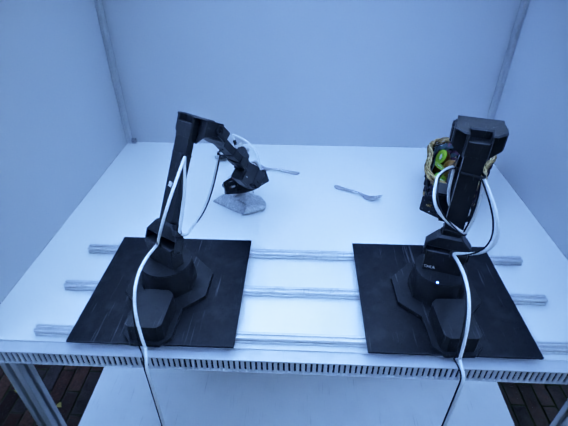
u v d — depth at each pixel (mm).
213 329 978
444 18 1519
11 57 1093
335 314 1050
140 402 1532
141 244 1231
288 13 1531
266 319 1037
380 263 1166
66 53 1348
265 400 1539
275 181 1578
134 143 1839
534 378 939
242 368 963
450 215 924
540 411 1751
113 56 1640
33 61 1184
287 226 1348
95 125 1552
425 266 1023
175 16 1553
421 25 1536
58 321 1030
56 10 1288
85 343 982
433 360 945
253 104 1734
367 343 947
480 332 905
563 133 1254
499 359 948
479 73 1625
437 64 1612
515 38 1533
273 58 1625
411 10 1509
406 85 1663
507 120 1594
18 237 1139
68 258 1220
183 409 1510
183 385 1588
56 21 1289
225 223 1361
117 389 1574
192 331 973
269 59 1628
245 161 1159
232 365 958
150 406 1519
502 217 1391
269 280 1148
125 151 1777
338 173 1628
